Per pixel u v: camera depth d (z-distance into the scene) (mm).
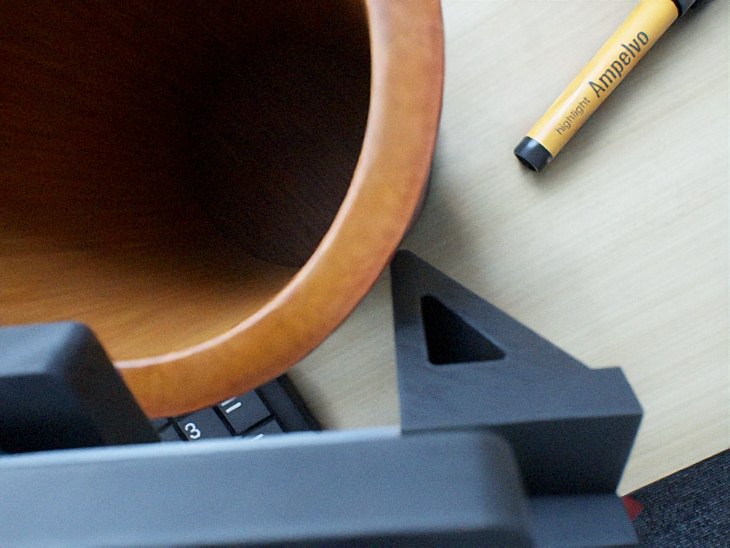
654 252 216
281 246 219
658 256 216
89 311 109
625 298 220
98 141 157
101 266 132
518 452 70
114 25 145
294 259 219
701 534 979
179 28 167
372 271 78
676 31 204
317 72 207
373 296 232
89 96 150
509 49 212
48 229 126
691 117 207
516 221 220
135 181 174
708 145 208
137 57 162
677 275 216
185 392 84
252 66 210
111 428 55
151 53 166
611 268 219
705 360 220
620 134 211
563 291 222
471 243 224
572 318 223
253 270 197
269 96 211
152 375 84
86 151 151
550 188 217
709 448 224
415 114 74
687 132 208
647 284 218
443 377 73
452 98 217
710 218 212
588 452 70
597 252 219
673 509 979
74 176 144
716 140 208
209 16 169
